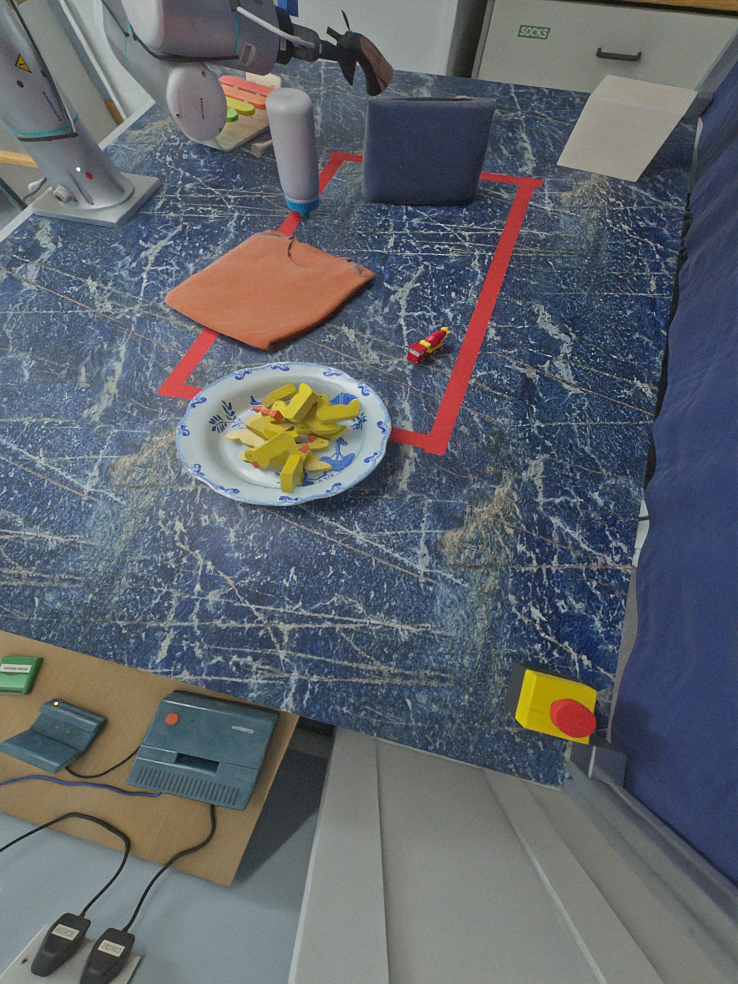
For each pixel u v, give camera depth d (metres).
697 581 0.364
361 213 0.690
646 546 0.453
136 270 0.638
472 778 0.798
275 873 0.604
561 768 0.377
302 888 0.589
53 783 0.585
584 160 0.718
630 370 0.558
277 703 0.400
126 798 0.578
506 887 0.524
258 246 0.634
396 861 0.524
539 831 0.653
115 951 0.427
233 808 0.533
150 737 0.565
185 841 0.559
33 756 0.549
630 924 0.510
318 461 0.474
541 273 0.632
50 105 0.540
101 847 0.578
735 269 0.497
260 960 0.475
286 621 0.430
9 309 0.607
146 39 0.455
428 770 0.788
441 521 0.473
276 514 0.477
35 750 0.557
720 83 0.758
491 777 0.802
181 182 0.726
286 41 0.519
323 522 0.473
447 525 0.471
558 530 0.468
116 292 0.620
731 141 0.648
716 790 0.276
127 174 0.713
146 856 0.552
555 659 0.414
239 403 0.510
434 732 0.389
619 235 0.666
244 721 0.572
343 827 0.552
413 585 0.444
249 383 0.495
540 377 0.554
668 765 0.317
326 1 0.895
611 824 0.310
